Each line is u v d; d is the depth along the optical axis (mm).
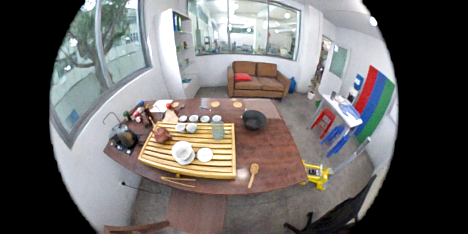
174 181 388
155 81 1348
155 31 1033
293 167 413
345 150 858
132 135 483
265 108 832
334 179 604
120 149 463
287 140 561
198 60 2361
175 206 431
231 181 403
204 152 453
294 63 2214
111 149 445
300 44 1838
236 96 2120
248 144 568
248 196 808
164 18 922
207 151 467
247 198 791
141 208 528
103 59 401
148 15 758
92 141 306
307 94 2519
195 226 332
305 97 2367
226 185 388
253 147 549
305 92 2512
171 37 1140
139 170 393
